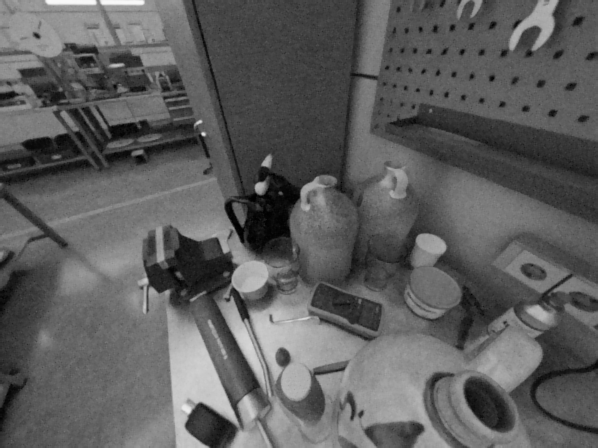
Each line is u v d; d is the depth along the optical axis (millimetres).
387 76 577
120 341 1299
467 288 542
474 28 390
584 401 371
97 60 2593
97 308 1469
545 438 339
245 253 661
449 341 453
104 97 2731
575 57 305
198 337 477
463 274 606
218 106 544
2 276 1459
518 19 340
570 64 311
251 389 362
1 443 968
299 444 345
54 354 1253
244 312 480
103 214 2299
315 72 613
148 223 2157
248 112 585
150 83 3638
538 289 418
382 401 158
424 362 166
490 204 484
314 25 543
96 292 1566
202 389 404
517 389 387
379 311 470
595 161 322
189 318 510
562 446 331
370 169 787
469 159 380
